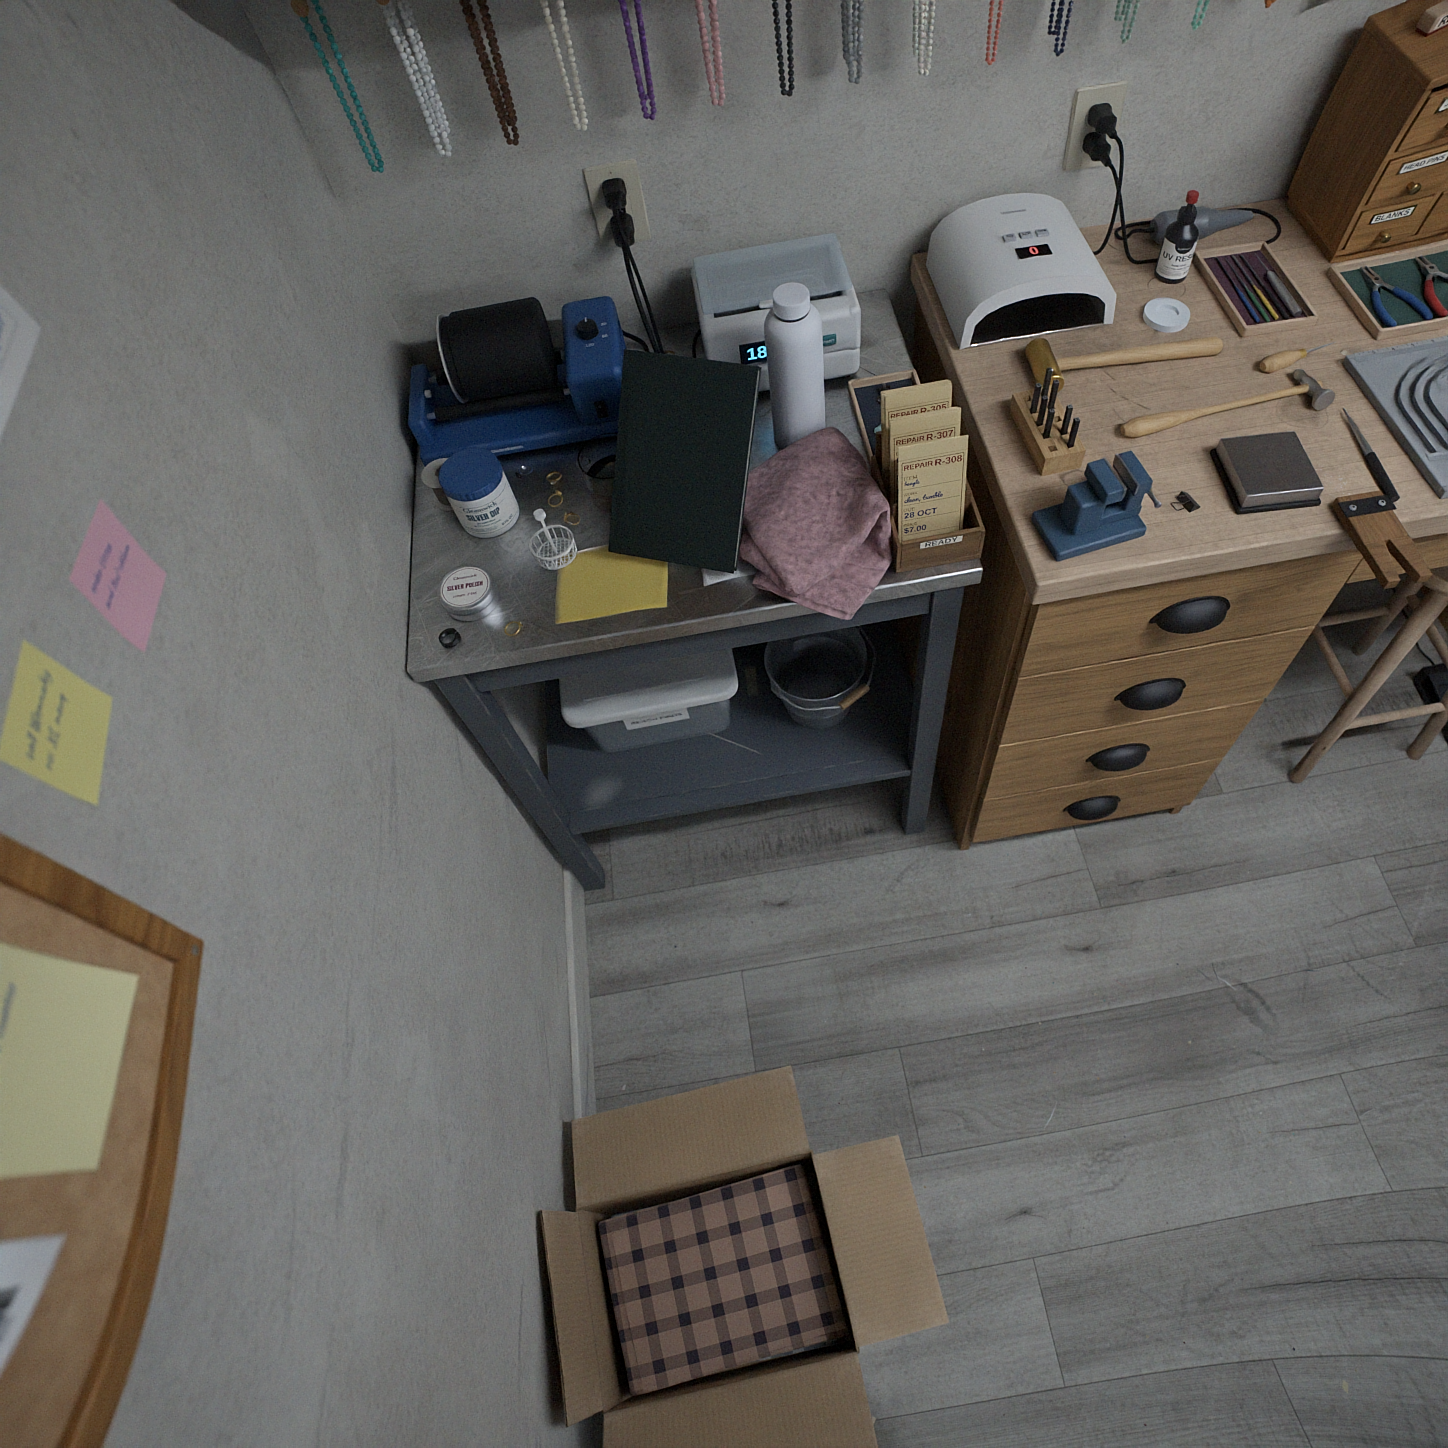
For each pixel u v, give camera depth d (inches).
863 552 45.87
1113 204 54.00
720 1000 69.66
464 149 46.40
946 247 51.12
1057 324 50.54
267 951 29.77
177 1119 22.90
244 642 31.72
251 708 31.45
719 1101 58.08
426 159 46.52
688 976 70.76
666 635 46.44
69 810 22.11
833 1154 55.42
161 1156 22.10
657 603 46.43
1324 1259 57.92
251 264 36.60
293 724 34.16
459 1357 37.81
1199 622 46.69
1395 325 47.98
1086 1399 55.55
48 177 25.72
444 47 42.36
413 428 50.76
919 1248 53.06
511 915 56.51
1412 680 77.11
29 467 22.69
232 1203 25.43
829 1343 54.08
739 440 44.40
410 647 46.57
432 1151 39.35
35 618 22.05
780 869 74.24
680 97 45.85
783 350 45.01
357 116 44.26
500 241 50.86
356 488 44.04
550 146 46.95
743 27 43.49
